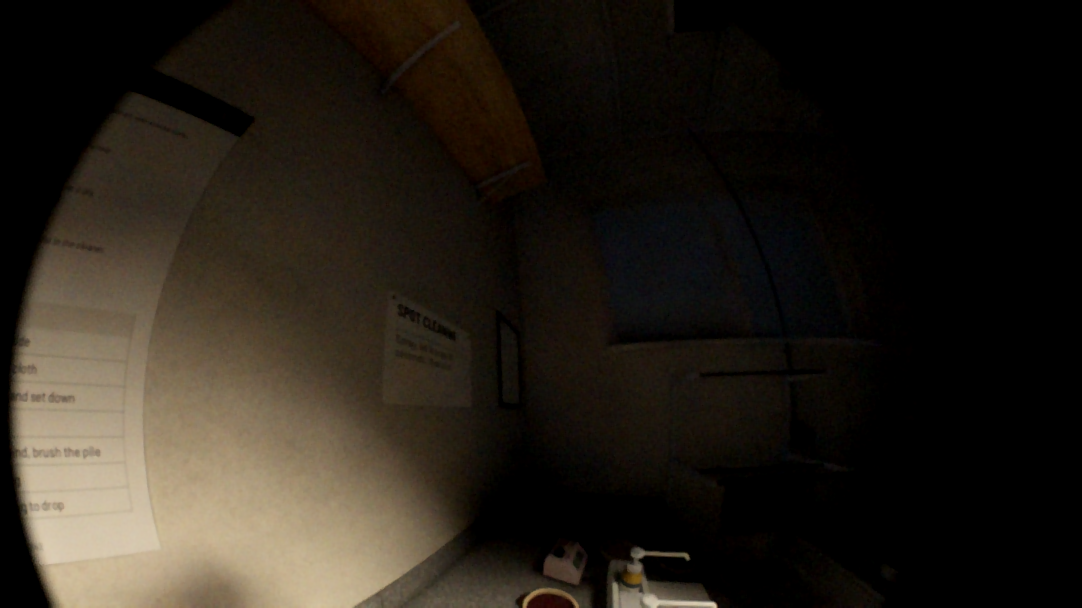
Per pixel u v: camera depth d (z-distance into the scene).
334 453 0.272
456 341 0.545
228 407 0.156
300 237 0.208
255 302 0.174
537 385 1.059
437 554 0.429
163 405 0.095
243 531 0.154
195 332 0.120
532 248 1.064
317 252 0.234
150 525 0.068
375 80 0.219
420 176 0.408
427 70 0.232
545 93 0.525
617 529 0.549
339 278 0.271
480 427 0.651
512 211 1.127
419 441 0.426
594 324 0.902
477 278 0.665
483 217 0.737
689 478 0.651
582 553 0.429
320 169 0.204
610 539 0.487
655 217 0.766
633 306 0.896
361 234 0.294
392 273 0.362
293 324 0.220
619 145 0.700
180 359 0.109
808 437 0.310
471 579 0.414
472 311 0.628
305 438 0.237
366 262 0.310
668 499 0.678
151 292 0.071
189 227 0.088
